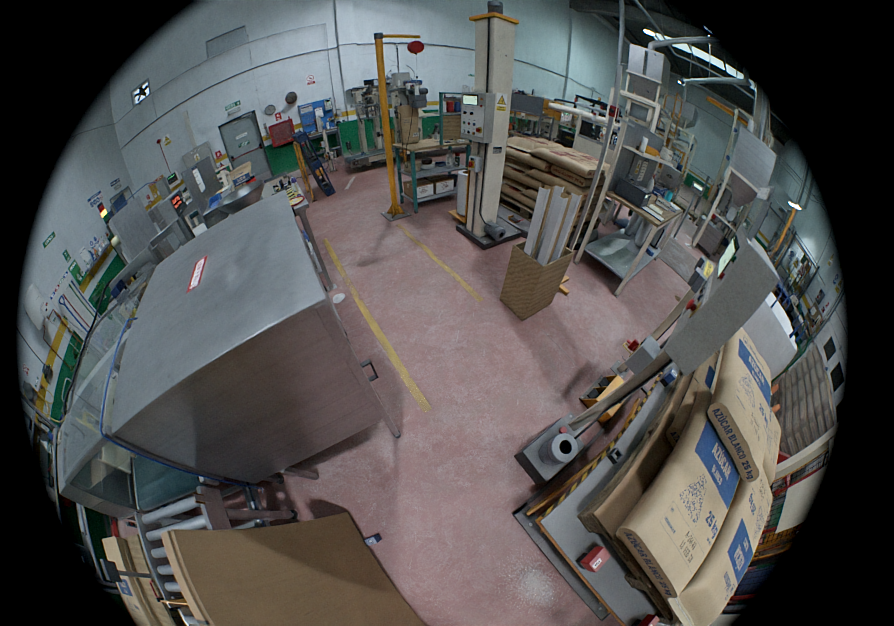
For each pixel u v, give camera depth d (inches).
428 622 28.79
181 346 15.54
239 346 15.79
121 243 22.73
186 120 84.00
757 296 8.41
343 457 51.75
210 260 23.50
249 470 29.90
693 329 16.62
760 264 7.20
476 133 61.02
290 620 11.95
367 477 49.22
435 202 122.98
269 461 31.34
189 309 18.32
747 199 54.06
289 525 26.08
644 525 14.50
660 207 64.05
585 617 24.08
